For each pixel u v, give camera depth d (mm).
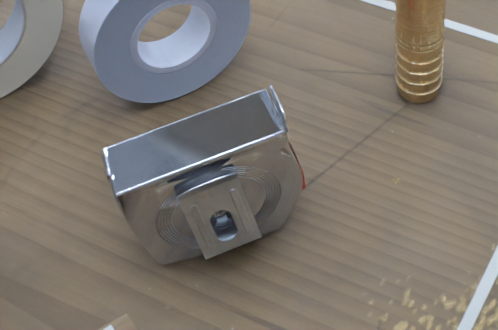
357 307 359
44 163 420
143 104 434
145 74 414
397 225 380
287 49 446
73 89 445
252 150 336
